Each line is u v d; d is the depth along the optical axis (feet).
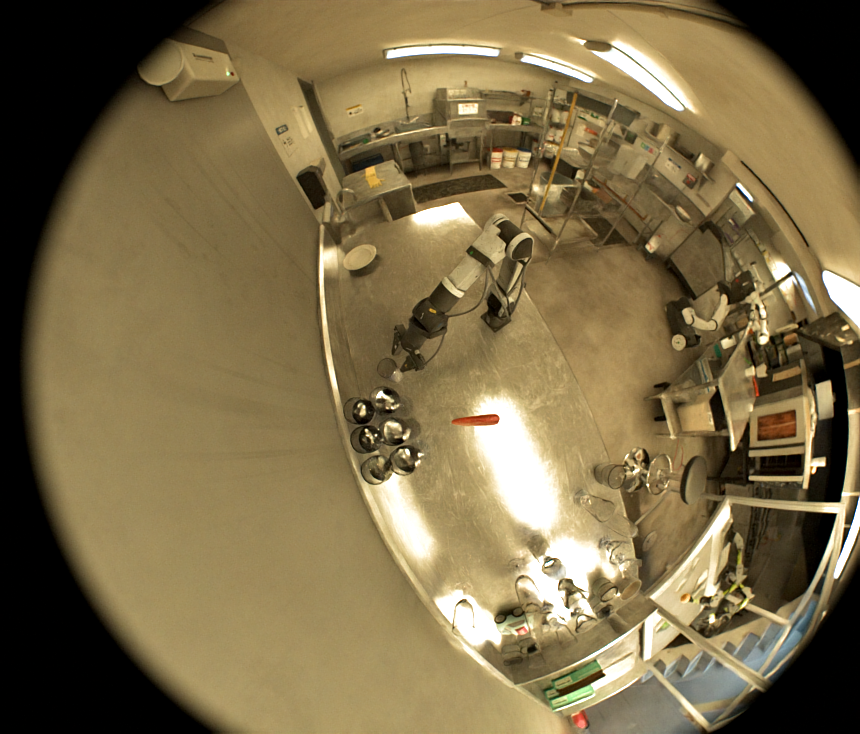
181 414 0.306
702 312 6.271
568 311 5.941
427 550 1.743
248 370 0.814
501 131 7.446
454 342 2.413
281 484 0.754
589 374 5.375
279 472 0.784
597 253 6.790
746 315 4.192
